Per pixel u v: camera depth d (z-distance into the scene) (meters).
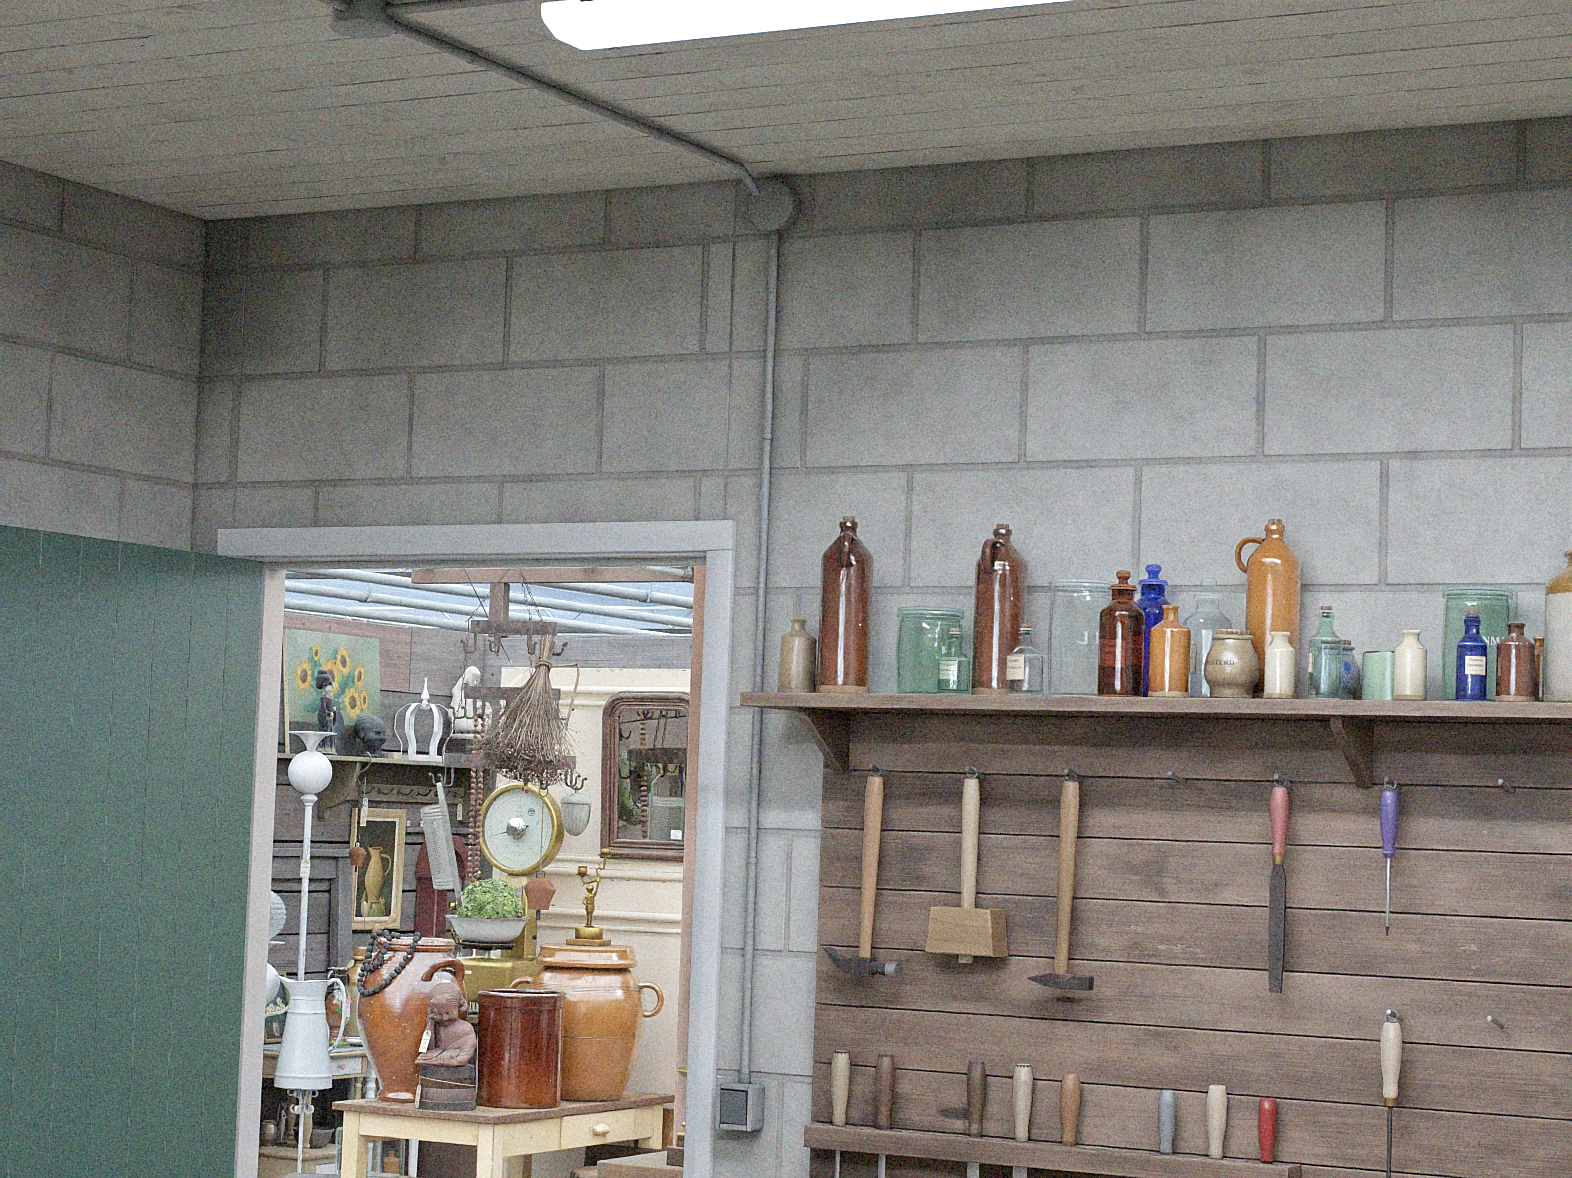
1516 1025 4.537
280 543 5.687
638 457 5.355
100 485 5.580
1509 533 4.623
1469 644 4.639
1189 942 4.785
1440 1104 4.580
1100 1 4.086
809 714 4.968
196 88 4.767
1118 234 4.962
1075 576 4.950
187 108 4.906
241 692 5.655
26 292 5.415
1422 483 4.692
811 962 5.116
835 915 5.078
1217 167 4.891
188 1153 5.522
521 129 4.972
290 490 5.703
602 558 5.423
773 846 5.167
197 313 5.820
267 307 5.763
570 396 5.431
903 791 5.038
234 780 5.637
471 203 5.563
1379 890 4.650
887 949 5.030
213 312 5.824
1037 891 4.912
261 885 5.774
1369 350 4.749
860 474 5.148
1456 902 4.593
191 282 5.805
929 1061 4.977
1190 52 4.336
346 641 12.304
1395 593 4.699
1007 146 4.970
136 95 4.829
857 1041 5.040
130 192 5.602
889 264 5.154
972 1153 4.863
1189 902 4.792
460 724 12.853
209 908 5.575
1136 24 4.194
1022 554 4.997
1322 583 4.754
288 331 5.736
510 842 10.143
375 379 5.632
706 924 5.200
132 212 5.659
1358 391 4.752
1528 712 4.386
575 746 10.302
